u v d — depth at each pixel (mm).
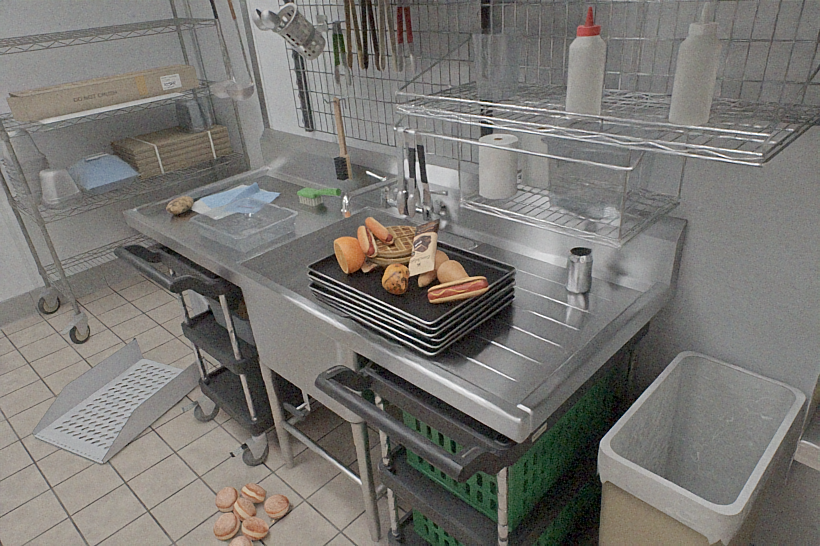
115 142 3500
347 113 2246
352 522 2074
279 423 2195
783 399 1454
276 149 2601
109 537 2104
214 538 2062
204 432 2540
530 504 1474
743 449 1579
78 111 3024
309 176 2502
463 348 1398
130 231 3847
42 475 2397
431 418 1329
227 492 2157
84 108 3038
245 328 2197
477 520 1475
